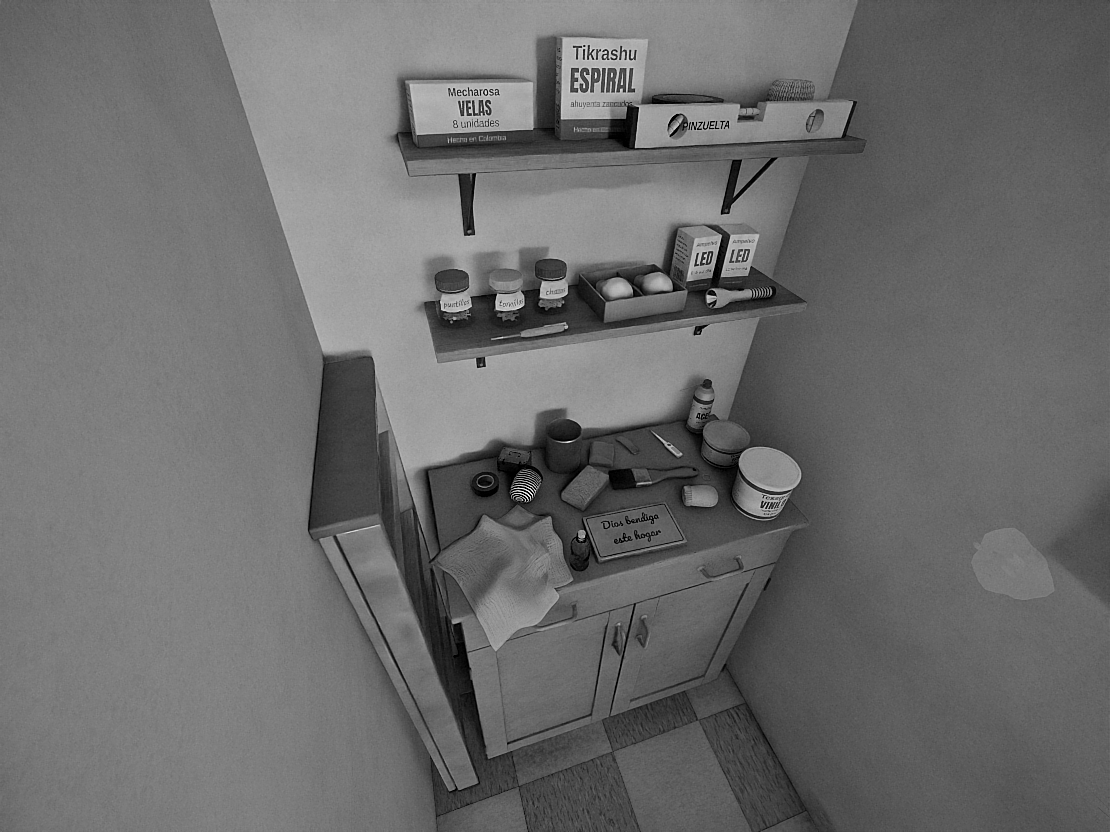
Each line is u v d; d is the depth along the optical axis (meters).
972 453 0.811
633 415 1.331
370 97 0.741
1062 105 0.631
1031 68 0.654
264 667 0.437
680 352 1.243
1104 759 0.709
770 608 1.421
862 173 0.913
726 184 1.002
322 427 0.798
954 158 0.761
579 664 1.247
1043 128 0.653
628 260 1.040
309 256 0.849
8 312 0.228
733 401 1.420
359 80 0.724
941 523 0.883
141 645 0.279
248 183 0.659
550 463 1.194
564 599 1.014
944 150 0.773
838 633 1.177
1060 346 0.676
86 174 0.307
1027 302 0.703
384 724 0.910
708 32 0.824
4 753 0.189
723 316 0.949
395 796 0.893
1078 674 0.722
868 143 0.891
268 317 0.640
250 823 0.364
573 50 0.688
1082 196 0.628
